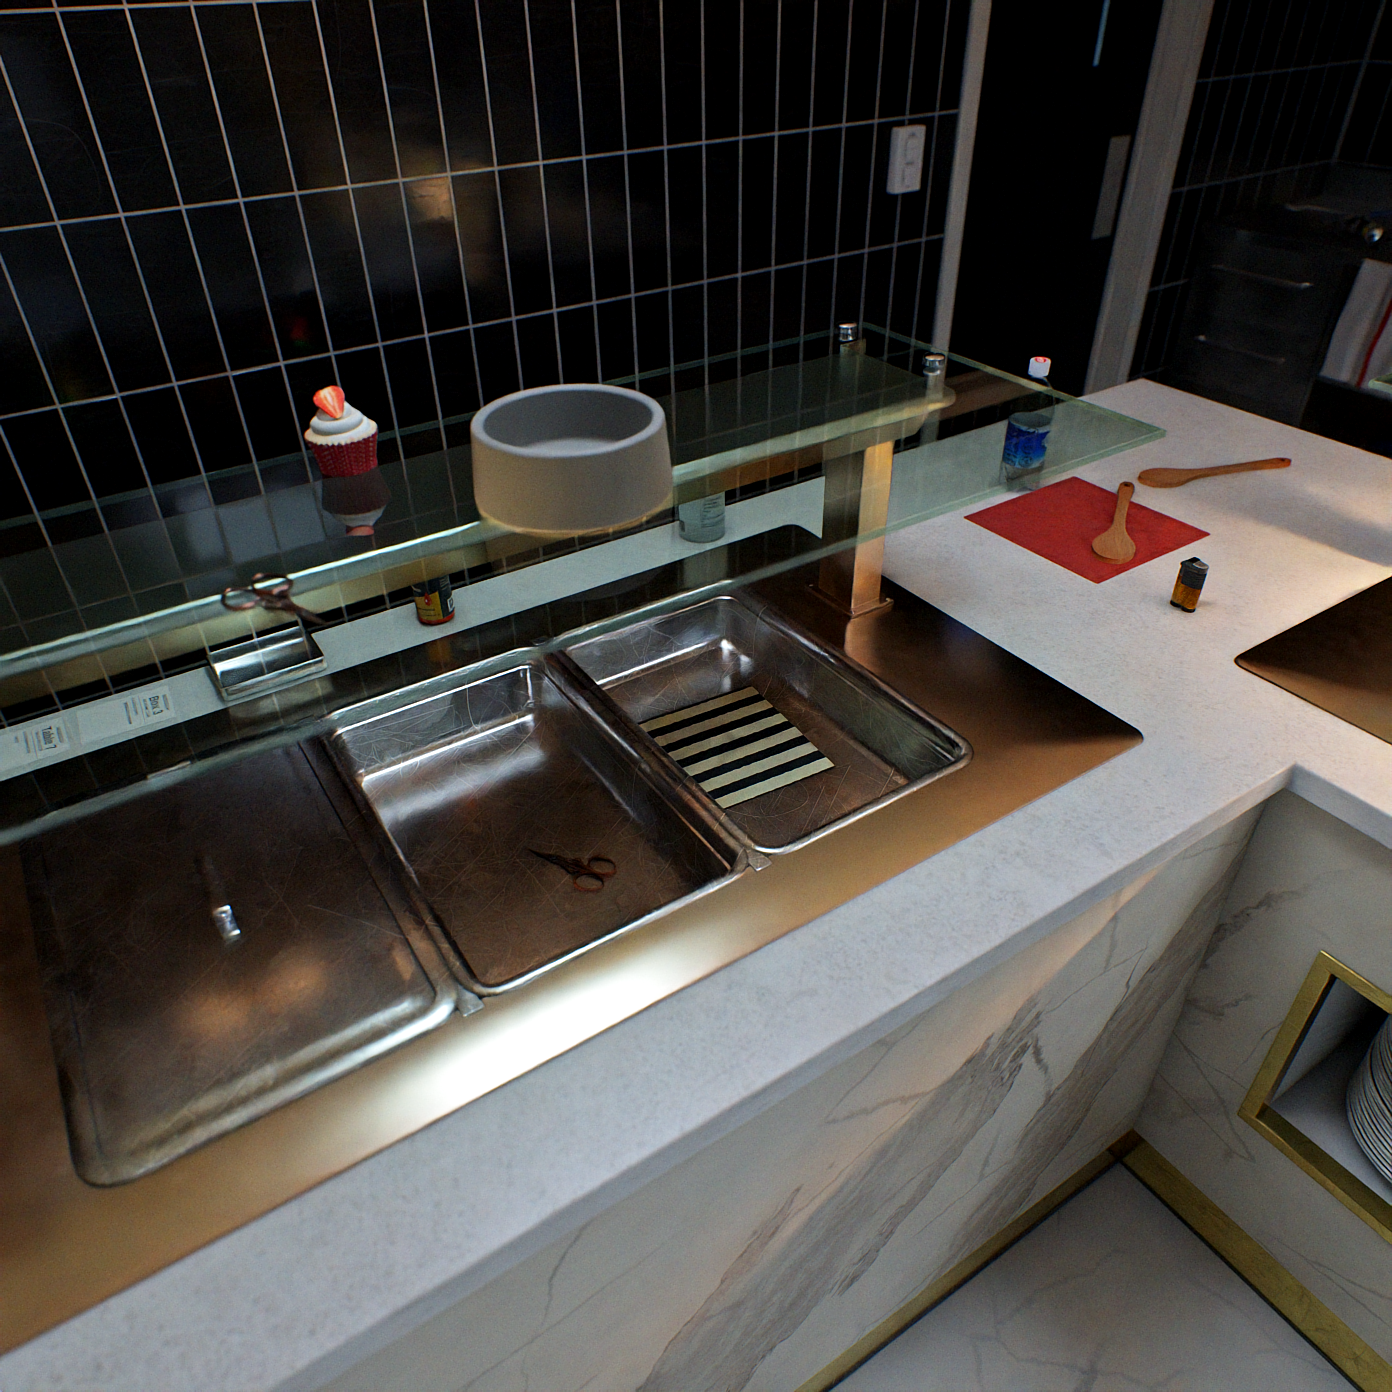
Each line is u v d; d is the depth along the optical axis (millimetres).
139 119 1783
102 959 992
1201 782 1178
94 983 970
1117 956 1257
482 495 933
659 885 1191
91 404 1954
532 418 1008
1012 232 3163
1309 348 3309
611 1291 956
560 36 2088
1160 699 1307
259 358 2075
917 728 1291
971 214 3040
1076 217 3281
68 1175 821
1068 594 1519
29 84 1683
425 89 2001
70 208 1792
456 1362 864
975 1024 1118
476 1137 844
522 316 2333
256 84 1850
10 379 1865
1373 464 1864
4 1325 732
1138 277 3414
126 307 1908
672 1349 1100
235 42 1804
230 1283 756
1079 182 3214
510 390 2403
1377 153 3568
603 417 1017
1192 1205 1643
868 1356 1523
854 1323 1398
